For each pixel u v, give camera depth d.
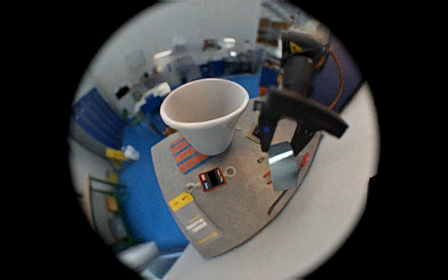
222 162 0.419
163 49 1.435
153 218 0.798
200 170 0.398
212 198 0.335
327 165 0.264
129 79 1.411
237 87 0.278
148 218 0.775
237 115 0.194
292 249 0.084
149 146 1.451
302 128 0.114
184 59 2.208
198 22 1.070
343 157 0.165
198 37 1.654
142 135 1.598
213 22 1.231
